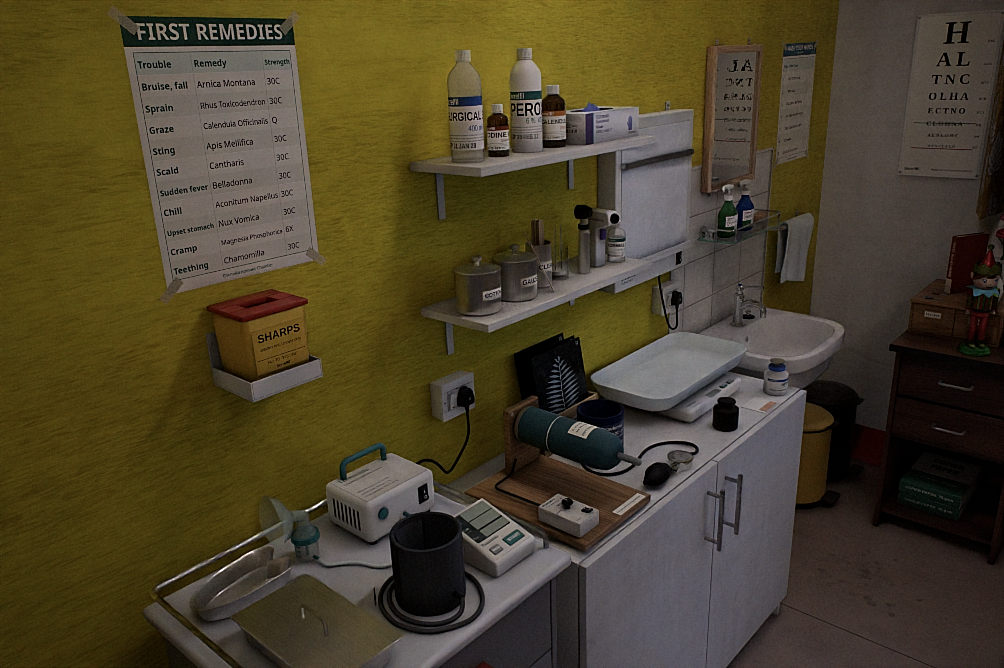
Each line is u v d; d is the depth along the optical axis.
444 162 1.578
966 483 2.968
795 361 2.444
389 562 1.408
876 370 3.366
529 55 1.631
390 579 1.350
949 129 2.934
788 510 2.406
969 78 2.848
